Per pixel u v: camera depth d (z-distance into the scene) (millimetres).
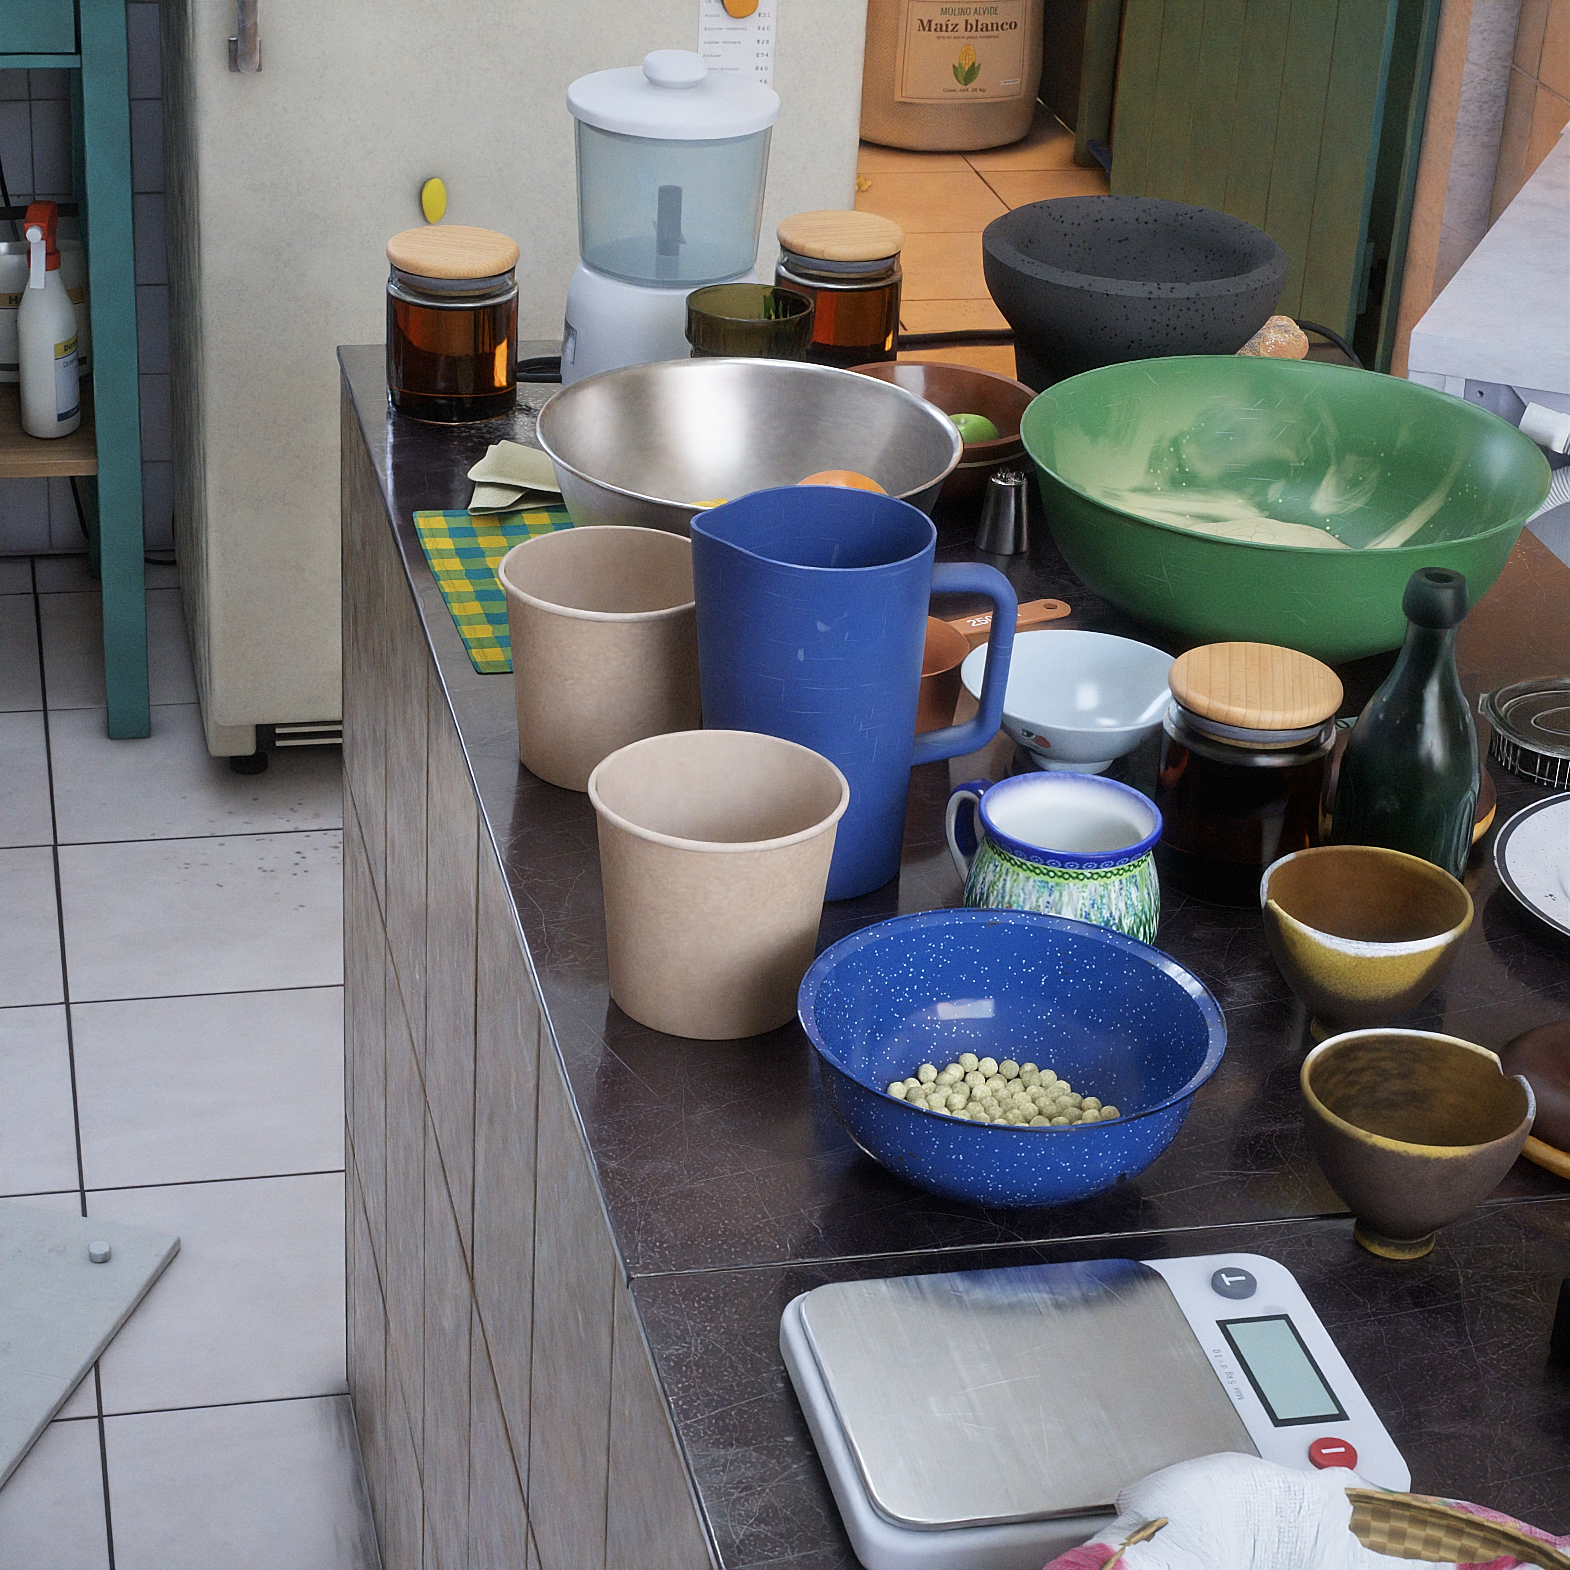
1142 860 1576
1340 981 1534
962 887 1703
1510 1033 1604
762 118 2161
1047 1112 1487
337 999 3252
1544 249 2627
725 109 2160
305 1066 3144
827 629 1608
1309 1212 1462
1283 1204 1466
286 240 3290
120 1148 3009
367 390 2271
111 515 3594
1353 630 1873
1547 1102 1484
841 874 1674
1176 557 1860
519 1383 1744
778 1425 1312
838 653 1614
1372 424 2076
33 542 4130
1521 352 2423
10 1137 3014
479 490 2103
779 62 3317
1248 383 2090
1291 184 4680
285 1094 3100
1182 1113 1424
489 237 2221
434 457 2172
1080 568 1932
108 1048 3154
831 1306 1332
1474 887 1731
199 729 3744
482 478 2106
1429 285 4399
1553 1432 1334
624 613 1714
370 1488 2585
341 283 3321
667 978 1547
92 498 4040
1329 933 1605
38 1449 2635
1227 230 2299
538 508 2104
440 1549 2143
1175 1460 1258
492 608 1969
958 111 5772
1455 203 4344
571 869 1698
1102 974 1518
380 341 3357
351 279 3322
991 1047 1530
